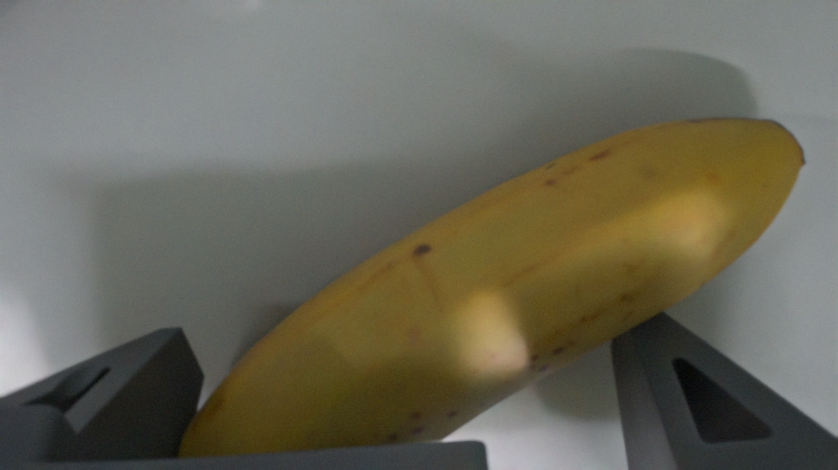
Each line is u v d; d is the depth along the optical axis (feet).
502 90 0.465
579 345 0.403
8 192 0.464
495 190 0.417
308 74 0.455
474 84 0.463
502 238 0.383
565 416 0.537
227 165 0.468
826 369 0.540
